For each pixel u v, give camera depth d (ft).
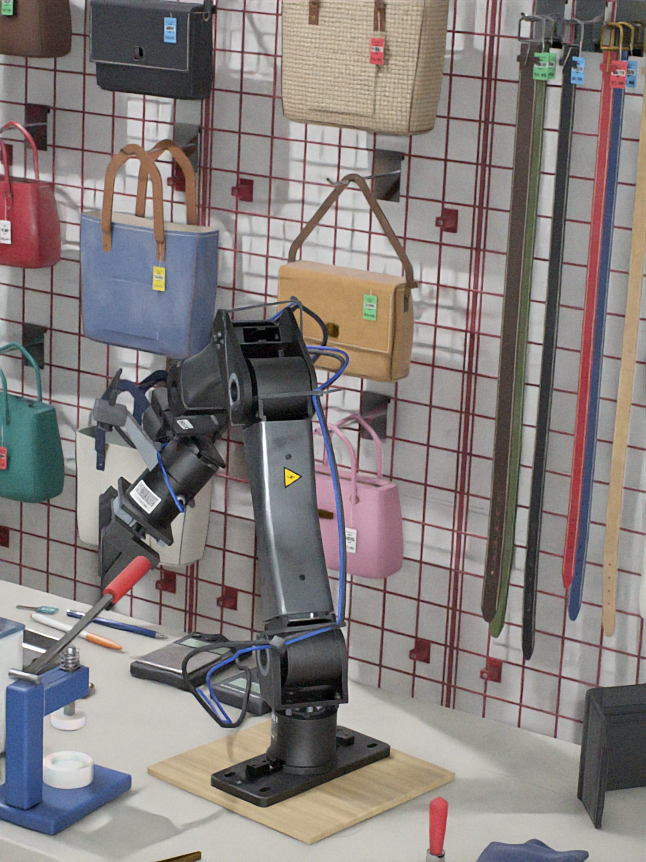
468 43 12.653
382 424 13.339
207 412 7.816
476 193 12.702
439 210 12.980
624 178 12.266
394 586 13.692
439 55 12.264
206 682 7.724
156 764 6.945
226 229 13.883
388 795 6.799
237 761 6.998
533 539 12.651
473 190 12.824
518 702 13.342
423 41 12.102
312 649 6.815
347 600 13.917
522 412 12.672
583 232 12.475
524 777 7.049
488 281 12.886
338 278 12.688
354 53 12.296
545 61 12.010
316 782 6.832
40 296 14.870
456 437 13.222
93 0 13.304
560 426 12.805
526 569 12.727
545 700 13.230
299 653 6.799
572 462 12.400
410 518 13.524
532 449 12.941
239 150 13.579
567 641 13.063
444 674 13.481
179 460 7.877
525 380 12.876
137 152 13.308
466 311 12.887
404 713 7.530
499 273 12.834
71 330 14.774
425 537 13.489
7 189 13.961
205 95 13.178
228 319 7.108
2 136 14.783
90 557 15.078
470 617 13.418
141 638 8.122
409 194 13.074
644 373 12.432
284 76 12.612
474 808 6.800
